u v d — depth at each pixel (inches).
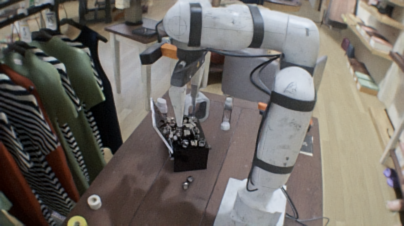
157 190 33.62
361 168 83.75
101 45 157.62
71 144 38.86
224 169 37.42
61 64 30.93
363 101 124.18
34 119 27.51
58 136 36.91
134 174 35.46
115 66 103.84
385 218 65.71
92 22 194.68
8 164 24.70
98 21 196.00
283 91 17.43
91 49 40.79
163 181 34.92
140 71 129.87
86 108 39.58
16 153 25.25
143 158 38.05
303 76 17.95
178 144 34.98
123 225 28.92
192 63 20.53
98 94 37.17
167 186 34.29
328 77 142.85
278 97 17.45
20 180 25.89
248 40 18.20
